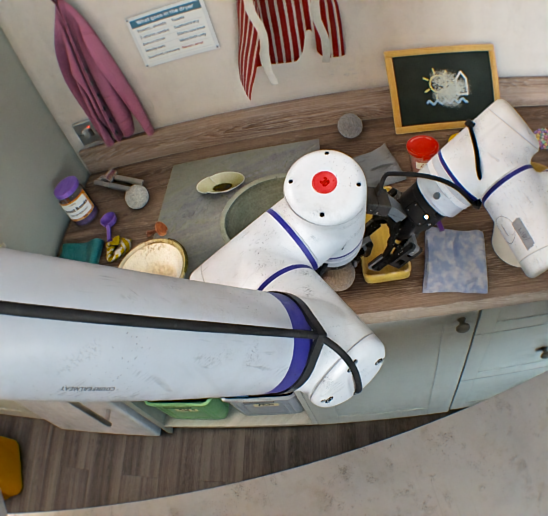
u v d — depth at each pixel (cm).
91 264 28.7
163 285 31.4
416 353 102.4
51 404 147.3
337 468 65.3
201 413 148.7
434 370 110.8
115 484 162.6
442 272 83.9
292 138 119.9
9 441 175.8
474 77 101.3
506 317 89.0
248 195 100.7
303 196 51.7
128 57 104.6
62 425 172.3
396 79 104.9
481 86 102.0
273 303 39.4
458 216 91.6
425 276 84.5
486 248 85.2
